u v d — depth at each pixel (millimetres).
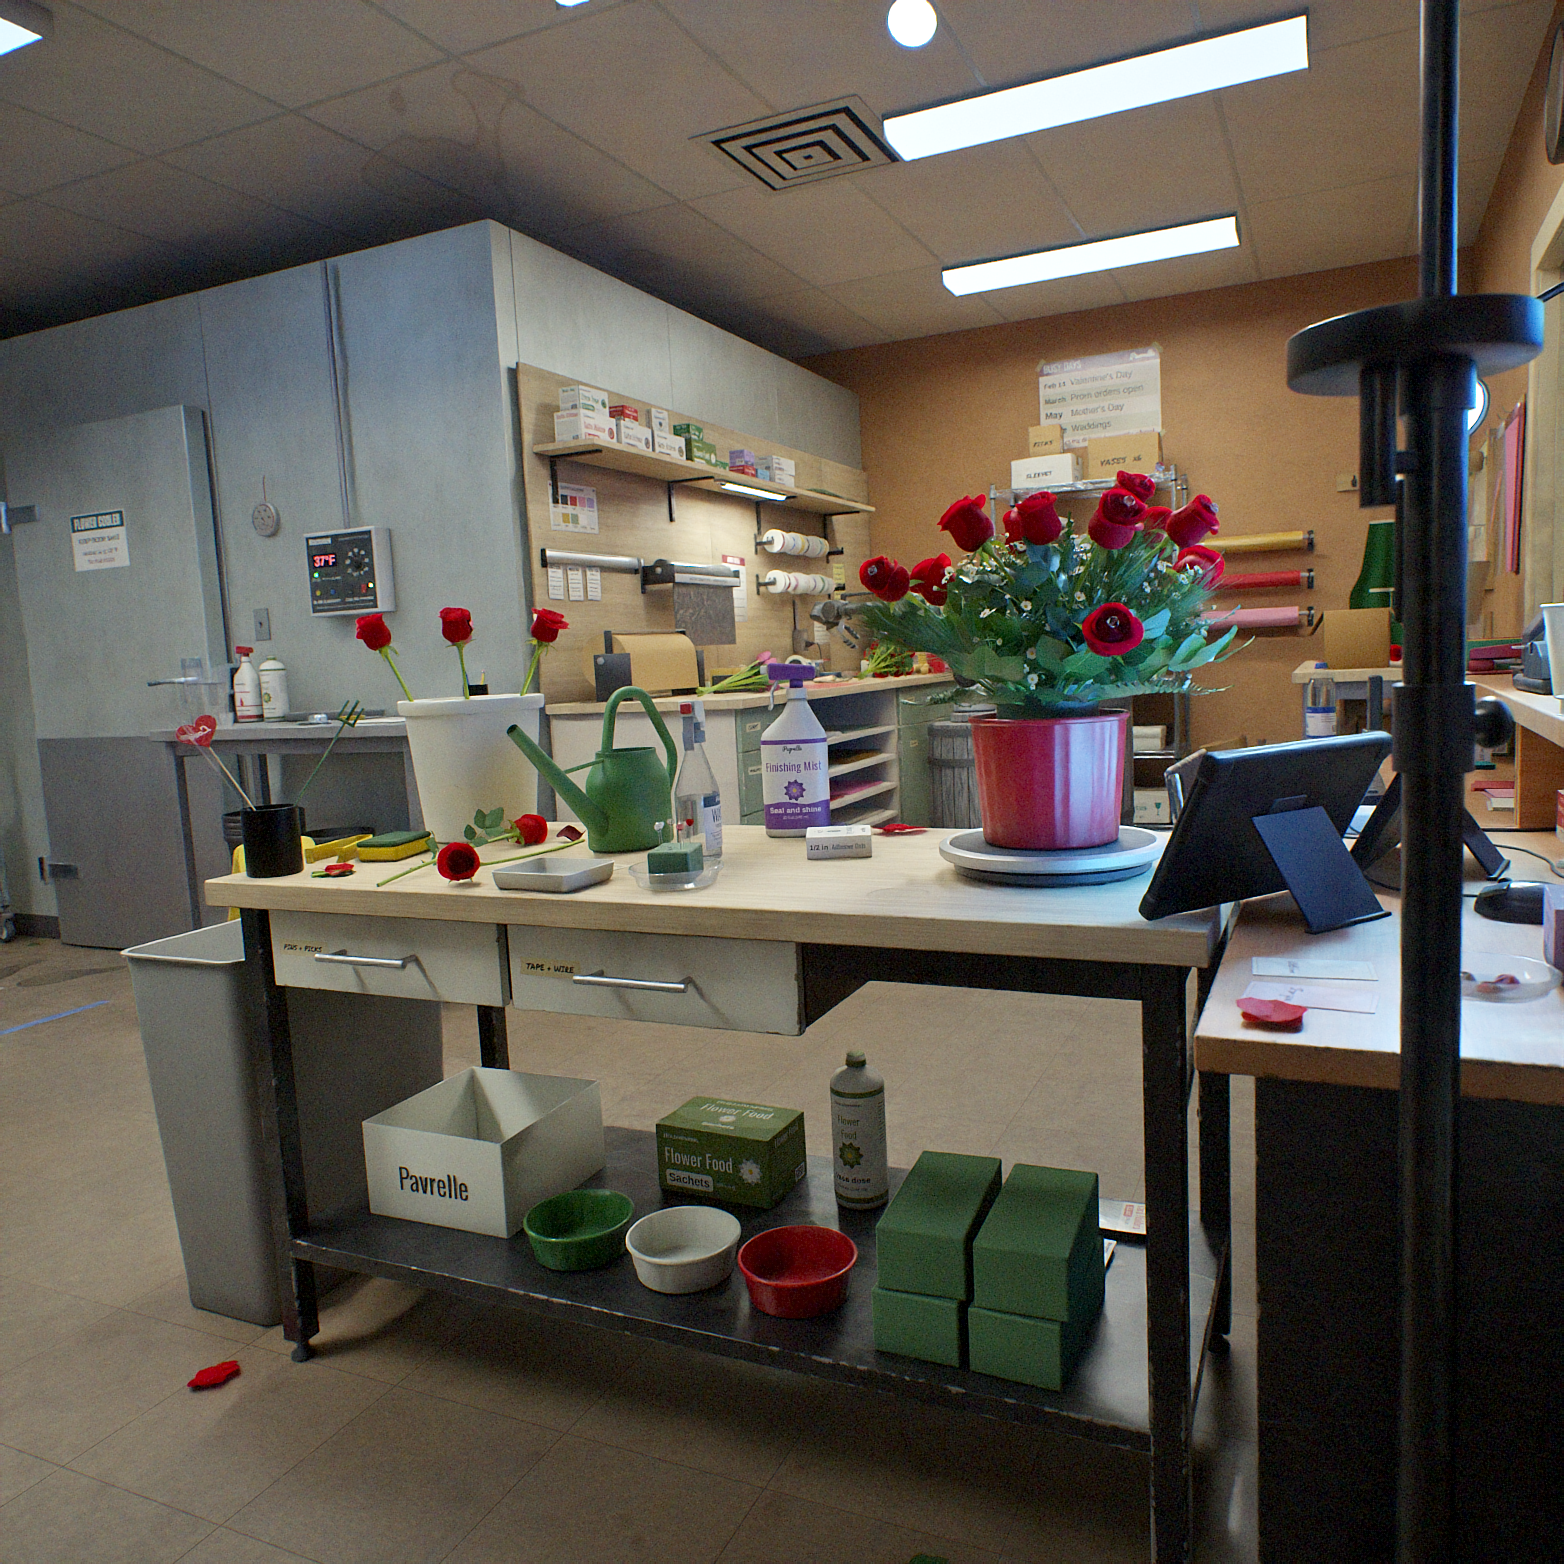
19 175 3823
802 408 5871
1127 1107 2664
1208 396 5815
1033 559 1293
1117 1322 1480
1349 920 1146
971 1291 1442
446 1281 1681
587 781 1822
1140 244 4877
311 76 3288
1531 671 1501
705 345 4978
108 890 4730
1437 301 606
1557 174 3211
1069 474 5798
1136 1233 1699
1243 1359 1721
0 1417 1732
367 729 3577
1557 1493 813
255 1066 1873
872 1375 1410
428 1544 1437
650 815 1823
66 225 4254
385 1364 1817
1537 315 619
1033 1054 3037
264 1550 1441
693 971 1452
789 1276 1624
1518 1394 815
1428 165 643
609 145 3822
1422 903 681
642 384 4532
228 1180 1913
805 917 1336
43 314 5244
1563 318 3450
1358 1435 863
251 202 4133
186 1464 1607
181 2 2900
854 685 4445
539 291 3951
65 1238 2288
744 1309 1553
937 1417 1626
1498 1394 820
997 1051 3072
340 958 1642
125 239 4415
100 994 4101
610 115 3613
